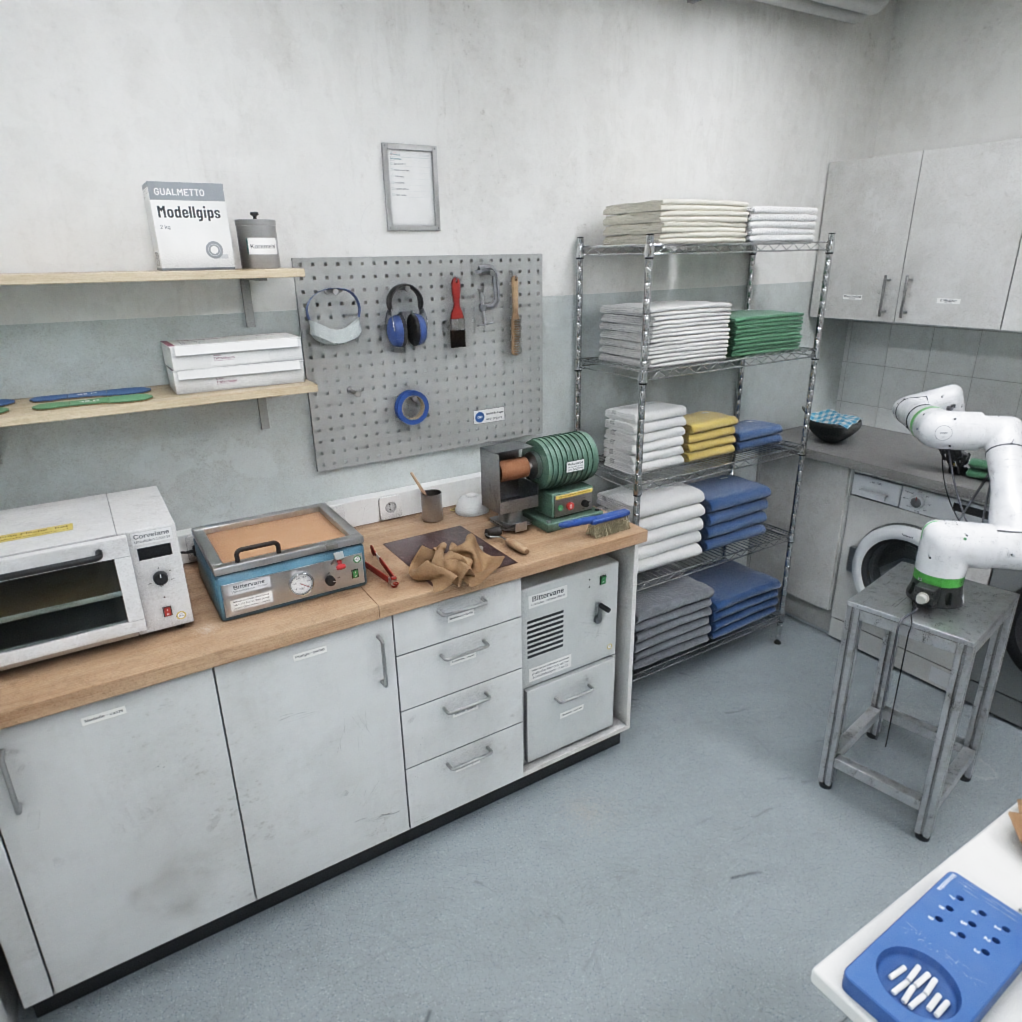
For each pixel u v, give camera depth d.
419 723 2.013
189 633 1.686
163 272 1.649
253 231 1.810
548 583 2.191
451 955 1.859
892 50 3.099
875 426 3.496
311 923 1.955
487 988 1.775
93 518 1.658
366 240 2.135
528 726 2.306
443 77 2.120
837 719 2.302
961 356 3.099
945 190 2.726
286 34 1.872
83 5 1.641
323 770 1.883
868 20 2.990
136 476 1.983
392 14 1.996
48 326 1.778
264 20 1.837
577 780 2.462
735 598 3.029
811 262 3.238
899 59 3.082
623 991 1.763
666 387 2.977
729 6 2.595
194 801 1.709
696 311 2.456
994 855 1.211
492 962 1.839
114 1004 1.757
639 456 2.460
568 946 1.878
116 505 1.743
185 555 2.064
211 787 1.723
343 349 2.173
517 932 1.918
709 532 2.872
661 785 2.433
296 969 1.831
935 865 2.107
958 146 2.660
